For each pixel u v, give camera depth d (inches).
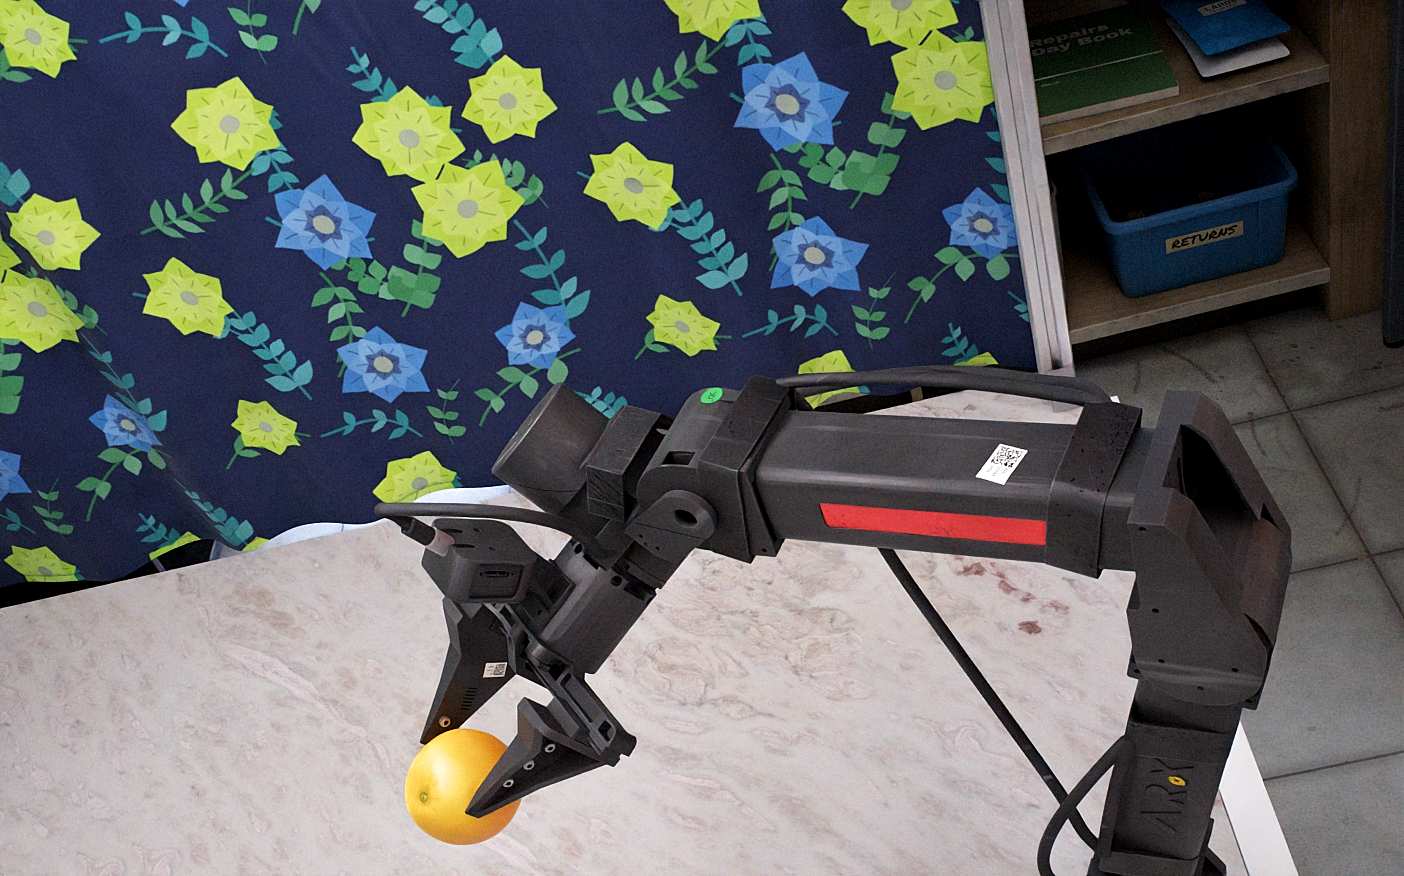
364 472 58.71
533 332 54.95
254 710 54.05
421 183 50.79
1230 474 26.81
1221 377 96.45
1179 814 31.25
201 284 53.24
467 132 49.90
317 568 58.96
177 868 49.54
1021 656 46.76
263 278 53.02
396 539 58.98
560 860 45.73
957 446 27.98
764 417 29.72
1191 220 93.43
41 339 55.34
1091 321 97.05
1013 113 47.82
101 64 47.68
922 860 42.45
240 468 58.88
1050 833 31.72
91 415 57.75
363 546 59.20
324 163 50.58
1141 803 31.57
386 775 50.11
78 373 56.44
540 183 51.63
